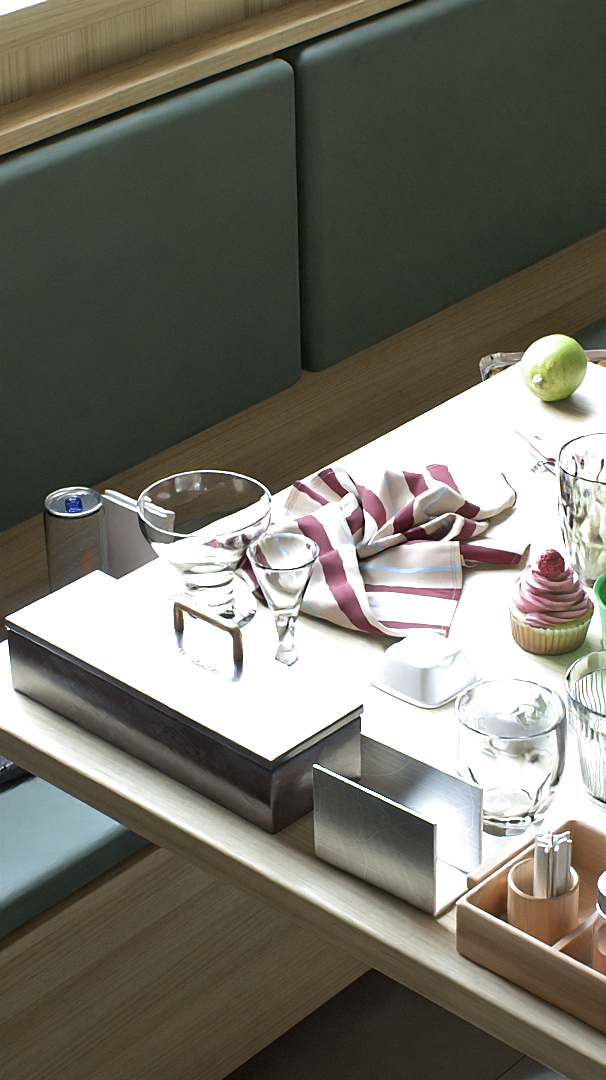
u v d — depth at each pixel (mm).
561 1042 1469
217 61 2479
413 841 1549
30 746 1750
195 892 2264
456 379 2984
